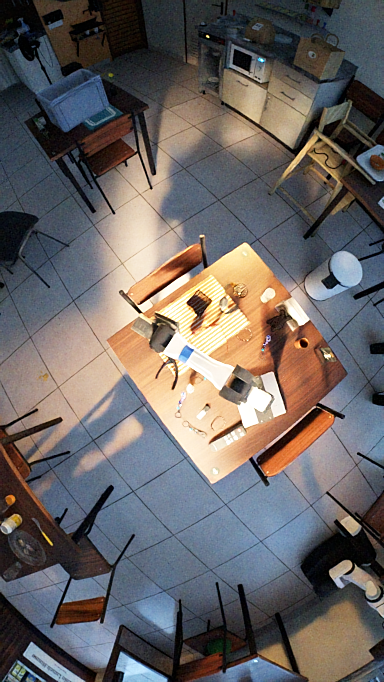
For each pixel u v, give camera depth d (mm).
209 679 612
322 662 656
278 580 1372
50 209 1988
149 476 1589
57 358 1753
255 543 1460
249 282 1023
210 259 1838
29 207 2010
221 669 600
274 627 1191
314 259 1815
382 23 631
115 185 1996
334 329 1717
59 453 1630
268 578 1383
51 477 1596
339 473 1529
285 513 1496
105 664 1142
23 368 1748
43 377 1731
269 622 1265
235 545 1464
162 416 945
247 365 967
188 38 1973
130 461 1612
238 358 972
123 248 1880
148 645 1203
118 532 1509
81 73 1077
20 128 2288
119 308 1799
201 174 1982
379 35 727
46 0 1142
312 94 1282
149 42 2426
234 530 1490
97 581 1412
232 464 902
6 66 2153
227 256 1045
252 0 1077
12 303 1845
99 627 1286
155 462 1606
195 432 921
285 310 941
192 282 1031
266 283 1020
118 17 1863
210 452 914
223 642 814
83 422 1668
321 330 1720
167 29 2001
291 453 860
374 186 1102
